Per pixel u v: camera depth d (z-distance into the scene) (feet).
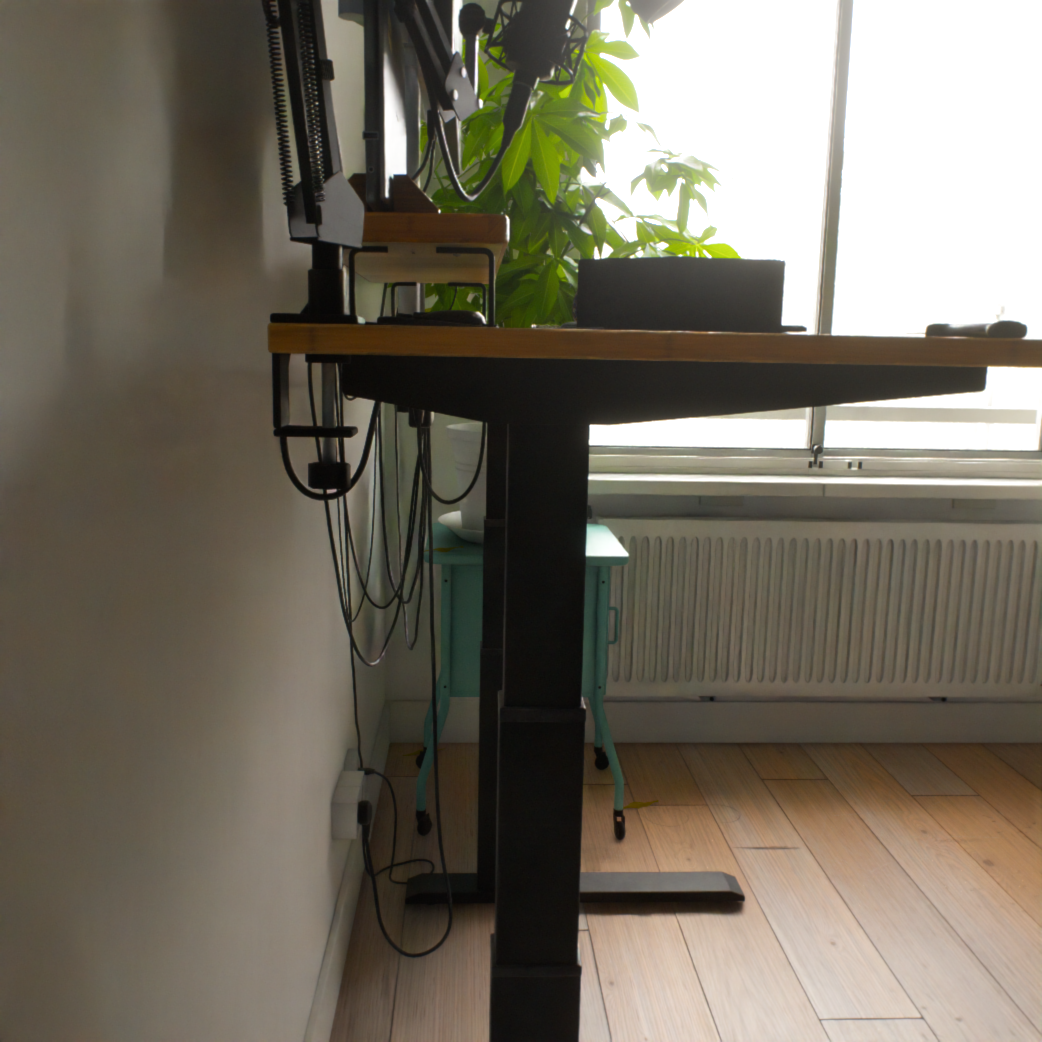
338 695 5.869
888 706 9.476
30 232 1.695
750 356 2.262
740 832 7.697
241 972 3.378
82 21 1.910
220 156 2.970
